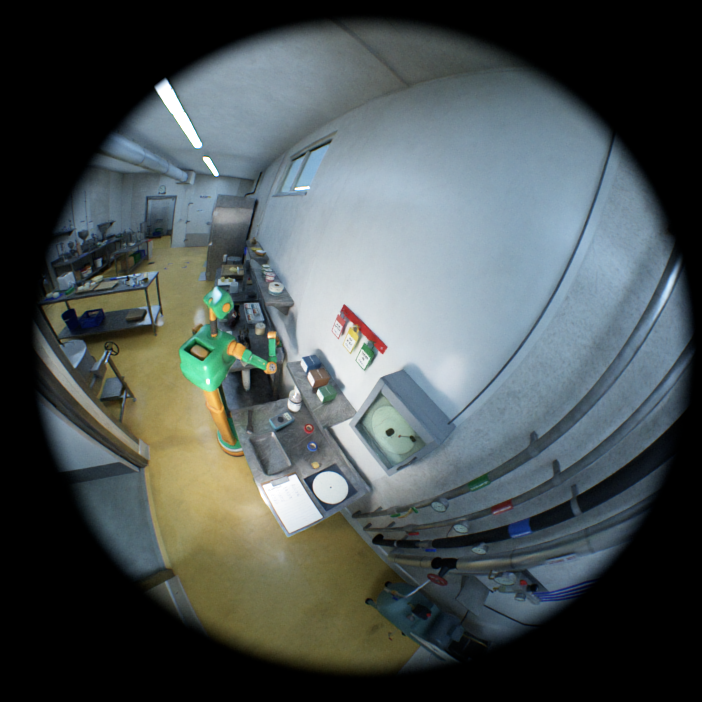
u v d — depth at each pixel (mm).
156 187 2002
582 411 191
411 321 658
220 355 761
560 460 260
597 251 158
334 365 1043
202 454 1134
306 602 423
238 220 2968
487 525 404
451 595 406
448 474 572
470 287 482
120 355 1040
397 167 558
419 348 646
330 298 1005
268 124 866
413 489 706
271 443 920
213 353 725
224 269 2337
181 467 893
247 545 694
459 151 351
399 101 389
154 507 439
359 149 684
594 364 212
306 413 1207
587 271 198
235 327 1579
